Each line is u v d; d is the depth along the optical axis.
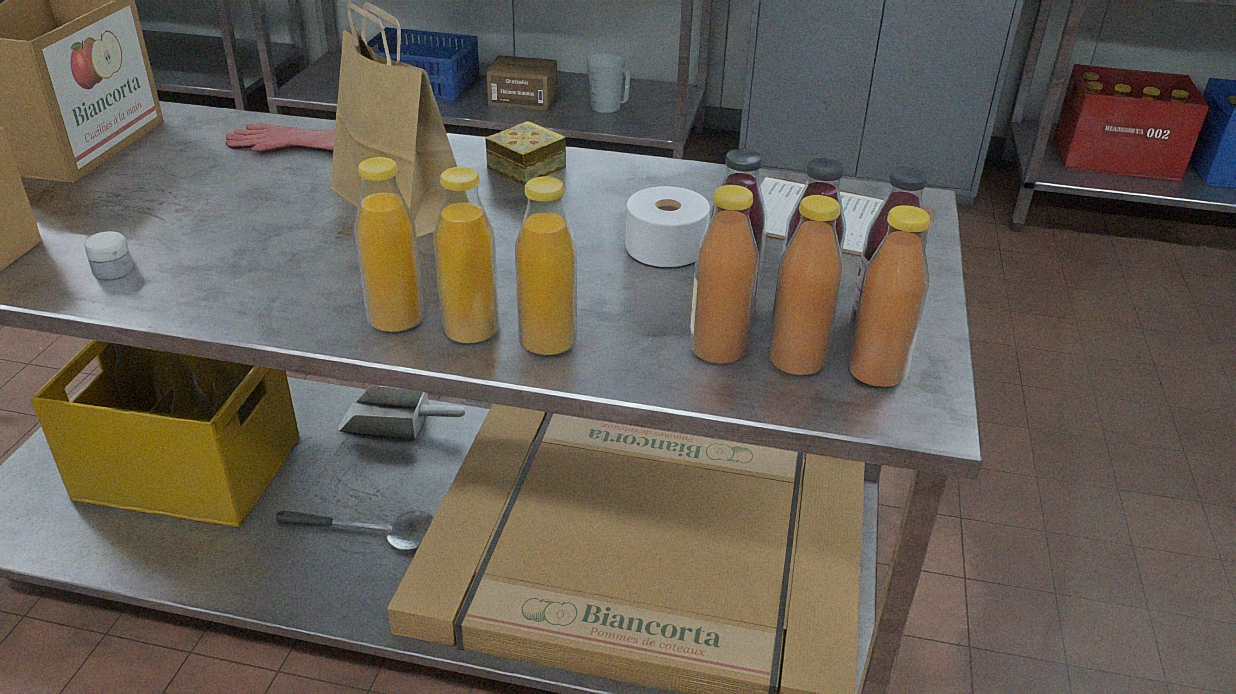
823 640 1.875
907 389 1.458
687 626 1.895
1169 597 2.326
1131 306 3.323
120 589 2.031
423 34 4.253
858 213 1.879
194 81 4.210
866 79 3.691
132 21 2.018
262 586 2.045
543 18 4.298
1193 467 2.690
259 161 2.016
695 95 4.186
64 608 2.239
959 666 2.162
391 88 1.685
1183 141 3.543
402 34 4.275
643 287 1.665
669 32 4.215
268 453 2.260
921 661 2.171
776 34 3.671
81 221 1.808
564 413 1.454
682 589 1.968
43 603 2.249
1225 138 3.500
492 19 4.349
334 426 2.450
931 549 2.435
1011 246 3.628
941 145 3.767
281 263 1.704
